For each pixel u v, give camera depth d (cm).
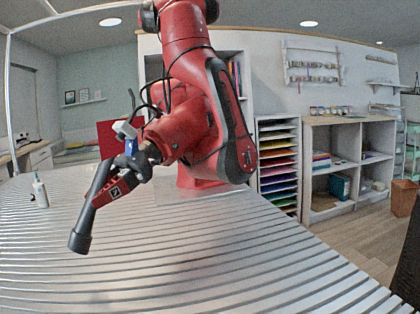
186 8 48.9
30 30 241.6
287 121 218.3
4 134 230.9
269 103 229.9
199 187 88.0
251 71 219.8
